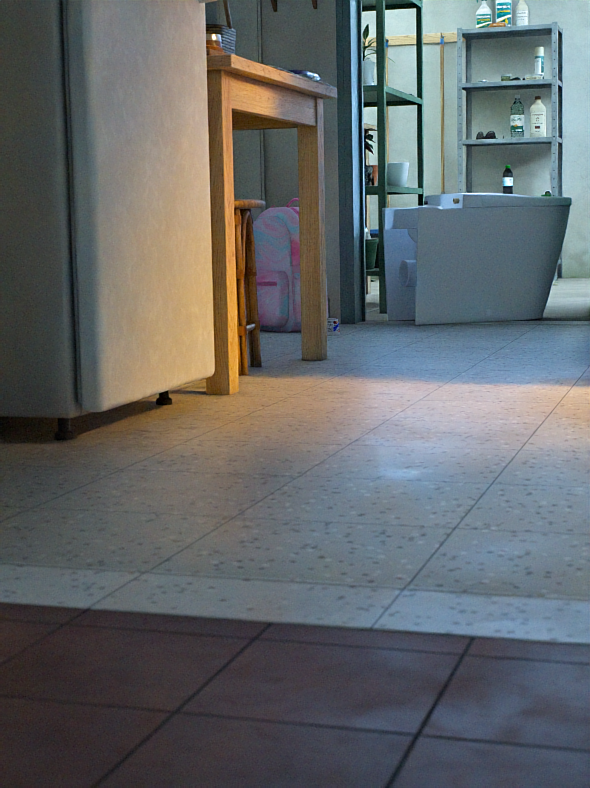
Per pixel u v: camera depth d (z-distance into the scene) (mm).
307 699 1126
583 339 4321
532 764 984
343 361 3801
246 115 3842
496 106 8539
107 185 2435
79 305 2431
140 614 1381
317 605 1395
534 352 3943
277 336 4666
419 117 6333
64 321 2441
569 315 5364
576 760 989
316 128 3756
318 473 2129
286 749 1021
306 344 3841
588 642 1257
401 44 8655
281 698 1130
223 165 3051
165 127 2686
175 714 1098
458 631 1298
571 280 8218
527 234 5089
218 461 2254
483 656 1227
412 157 8736
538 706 1100
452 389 3134
